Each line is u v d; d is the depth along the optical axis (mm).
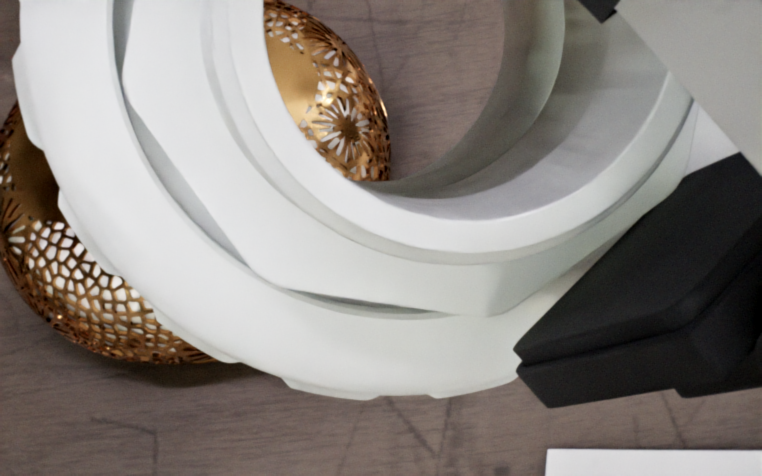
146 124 153
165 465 397
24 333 430
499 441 378
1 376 424
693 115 161
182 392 407
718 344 120
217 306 168
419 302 159
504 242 138
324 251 157
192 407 404
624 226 162
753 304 122
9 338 431
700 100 88
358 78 401
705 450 362
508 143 186
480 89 438
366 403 393
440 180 188
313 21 412
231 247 173
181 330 174
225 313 168
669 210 155
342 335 170
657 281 133
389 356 171
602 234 161
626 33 152
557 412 378
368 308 174
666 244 143
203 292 168
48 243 385
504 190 154
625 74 150
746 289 122
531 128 182
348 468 384
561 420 377
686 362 123
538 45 194
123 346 387
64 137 164
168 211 166
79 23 162
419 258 141
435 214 140
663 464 362
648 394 375
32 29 163
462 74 443
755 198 131
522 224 138
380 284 159
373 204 135
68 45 162
